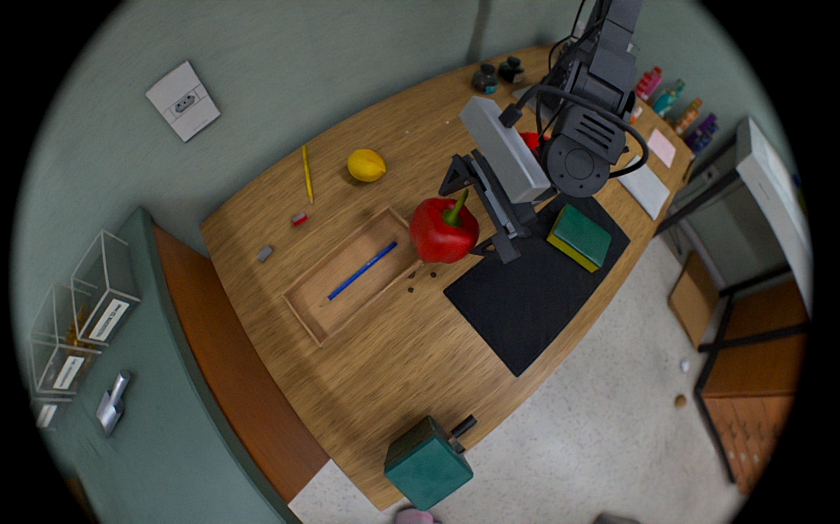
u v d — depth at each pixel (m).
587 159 0.190
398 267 0.422
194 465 0.213
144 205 0.338
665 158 0.516
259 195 0.469
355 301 0.408
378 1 0.329
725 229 0.981
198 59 0.236
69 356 0.185
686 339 1.103
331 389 0.376
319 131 0.527
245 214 0.458
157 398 0.233
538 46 0.642
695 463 0.866
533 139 0.441
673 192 0.484
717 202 0.960
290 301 0.397
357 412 0.367
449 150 0.492
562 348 0.389
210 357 0.335
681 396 0.978
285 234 0.444
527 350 0.389
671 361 1.073
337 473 0.976
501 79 0.568
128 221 0.306
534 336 0.394
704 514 0.718
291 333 0.398
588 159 0.190
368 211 0.454
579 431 1.008
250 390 0.381
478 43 0.553
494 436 1.022
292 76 0.375
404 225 0.427
